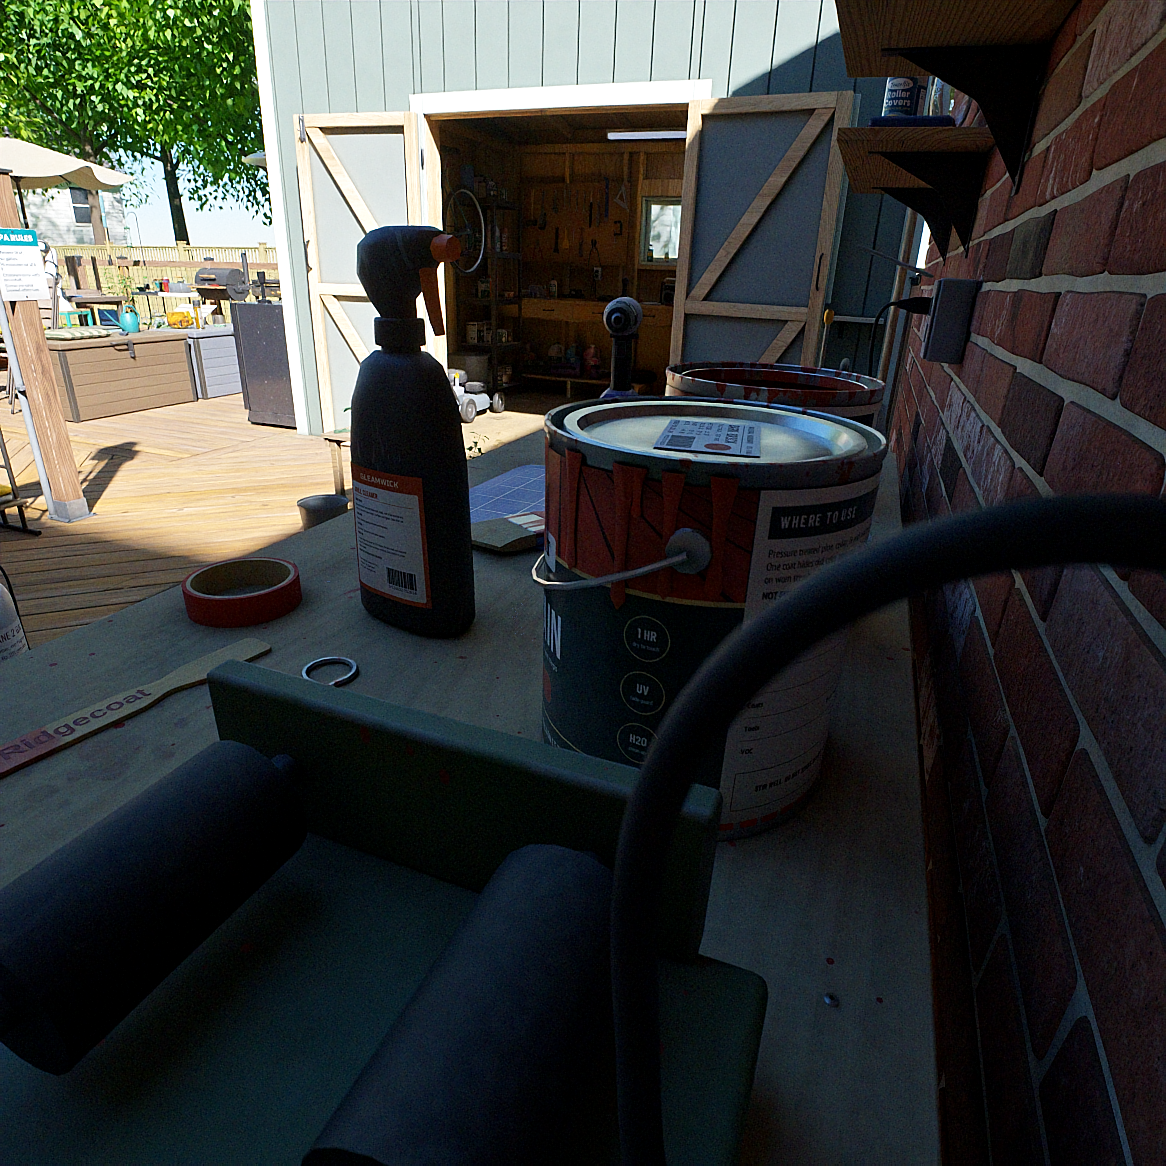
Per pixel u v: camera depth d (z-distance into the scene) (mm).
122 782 379
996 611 573
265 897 254
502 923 182
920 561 62
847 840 361
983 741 536
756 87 3377
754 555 296
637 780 84
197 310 6184
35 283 2956
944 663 752
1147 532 55
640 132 5875
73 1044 173
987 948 438
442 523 507
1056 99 673
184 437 4928
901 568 63
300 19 4032
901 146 1149
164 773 387
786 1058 257
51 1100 186
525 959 172
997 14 677
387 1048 157
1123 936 266
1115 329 404
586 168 6805
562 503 332
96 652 503
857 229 3447
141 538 3127
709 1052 209
